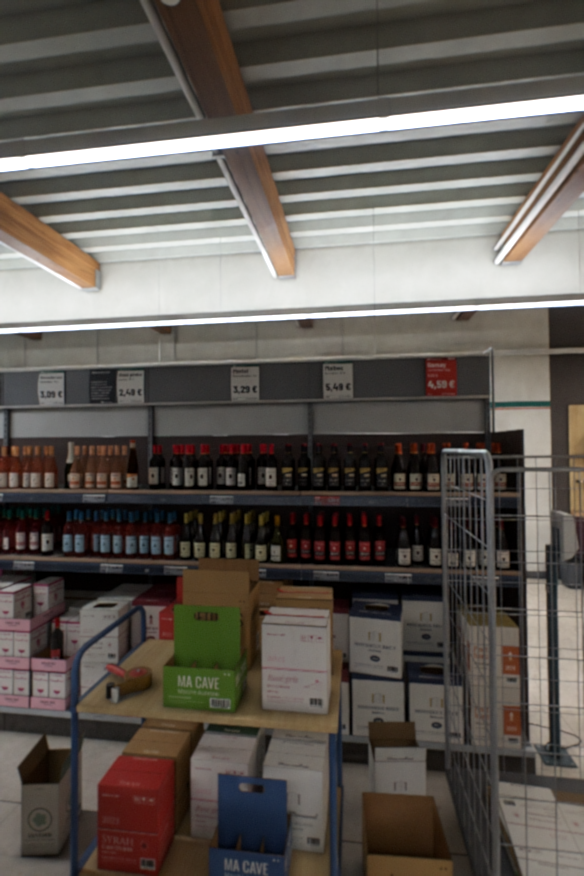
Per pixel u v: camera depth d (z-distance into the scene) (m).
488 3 2.171
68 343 7.069
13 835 2.077
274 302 4.646
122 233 4.260
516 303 3.936
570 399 6.001
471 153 3.134
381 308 4.098
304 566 2.718
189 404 3.504
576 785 2.096
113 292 4.906
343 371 3.267
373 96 2.616
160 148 1.847
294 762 1.808
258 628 2.106
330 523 3.325
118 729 2.735
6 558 3.005
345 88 2.621
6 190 3.630
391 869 1.626
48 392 3.593
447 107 1.651
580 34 2.228
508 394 6.117
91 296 4.942
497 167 3.387
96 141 1.848
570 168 2.836
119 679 1.869
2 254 4.701
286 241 4.033
